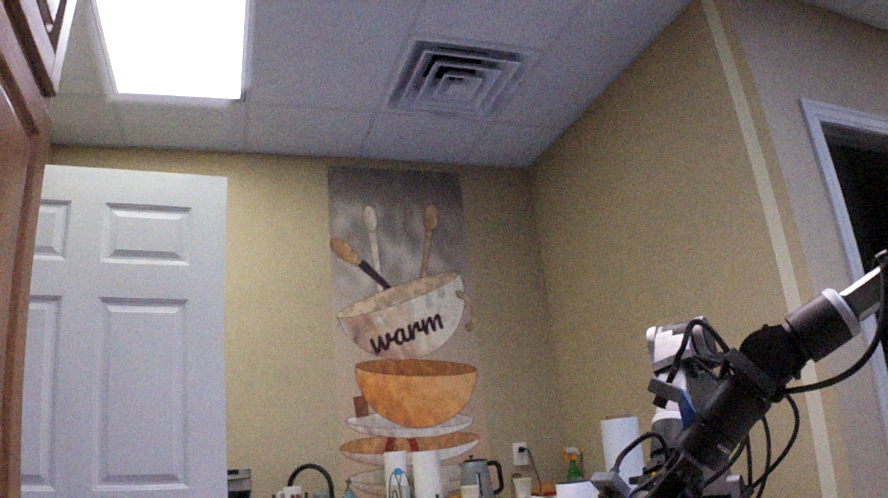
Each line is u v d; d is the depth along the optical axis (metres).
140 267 1.903
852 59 2.338
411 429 3.014
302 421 2.867
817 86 2.173
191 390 1.849
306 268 3.115
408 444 2.985
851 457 1.655
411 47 2.515
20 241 0.873
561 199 3.354
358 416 2.955
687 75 2.381
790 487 1.845
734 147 2.145
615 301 2.858
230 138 3.065
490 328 3.323
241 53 2.427
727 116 2.175
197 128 2.936
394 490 2.604
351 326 3.090
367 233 3.278
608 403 2.887
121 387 1.769
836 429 1.696
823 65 2.238
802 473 1.804
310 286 3.092
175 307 1.918
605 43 2.593
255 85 2.655
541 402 3.276
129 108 2.694
